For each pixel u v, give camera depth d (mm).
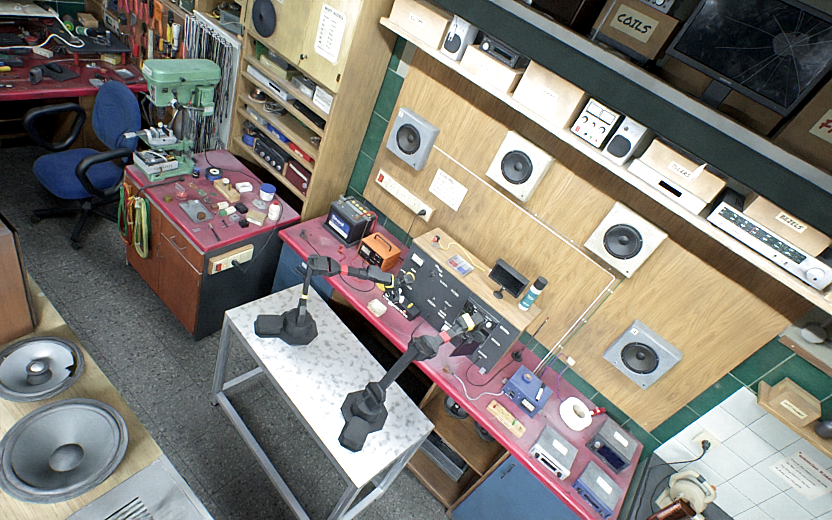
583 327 2425
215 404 2677
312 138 2788
